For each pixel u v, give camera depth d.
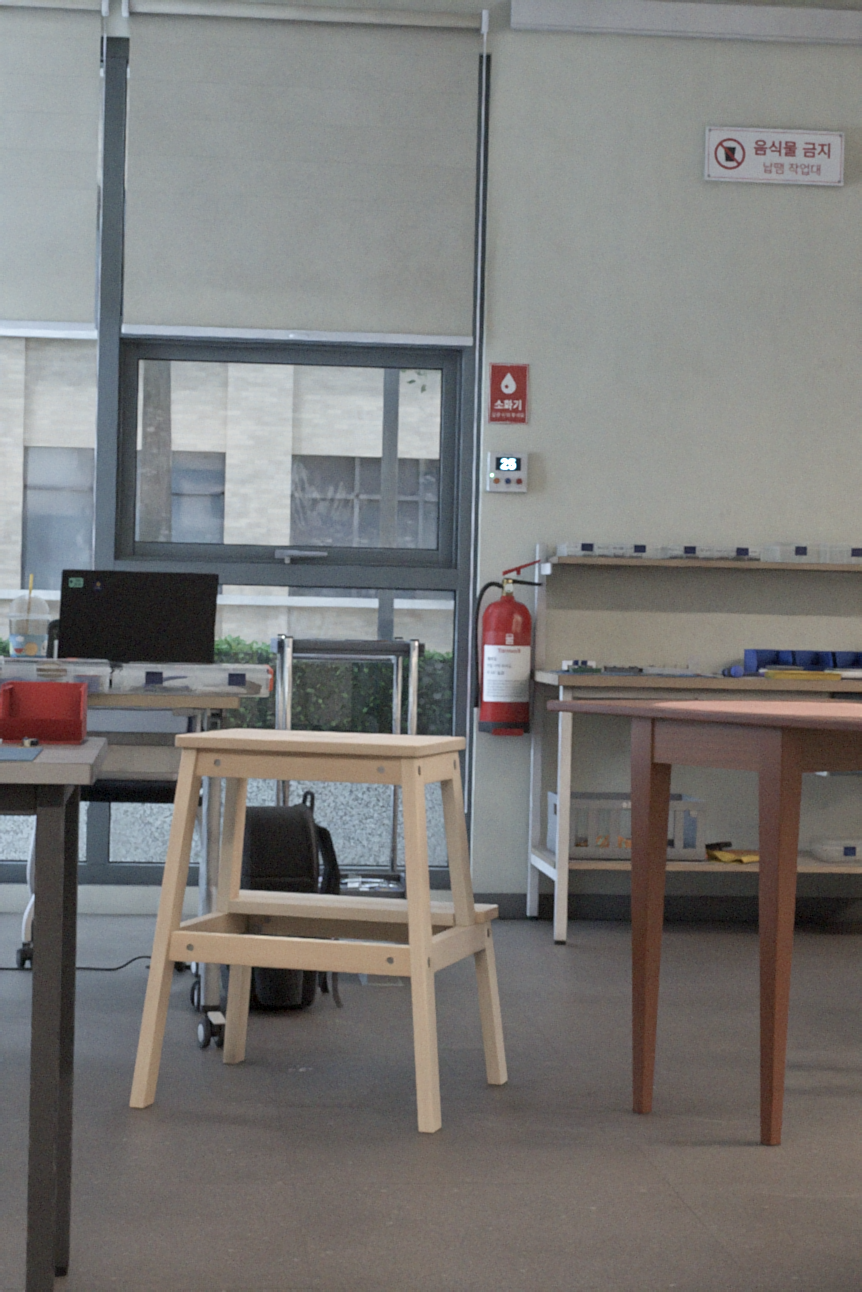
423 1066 4.290
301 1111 4.436
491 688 7.146
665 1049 5.164
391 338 7.223
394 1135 4.253
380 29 7.219
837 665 7.182
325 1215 3.680
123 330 7.145
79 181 7.134
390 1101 4.546
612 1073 4.879
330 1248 3.491
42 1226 2.857
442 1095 4.615
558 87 7.288
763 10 7.296
